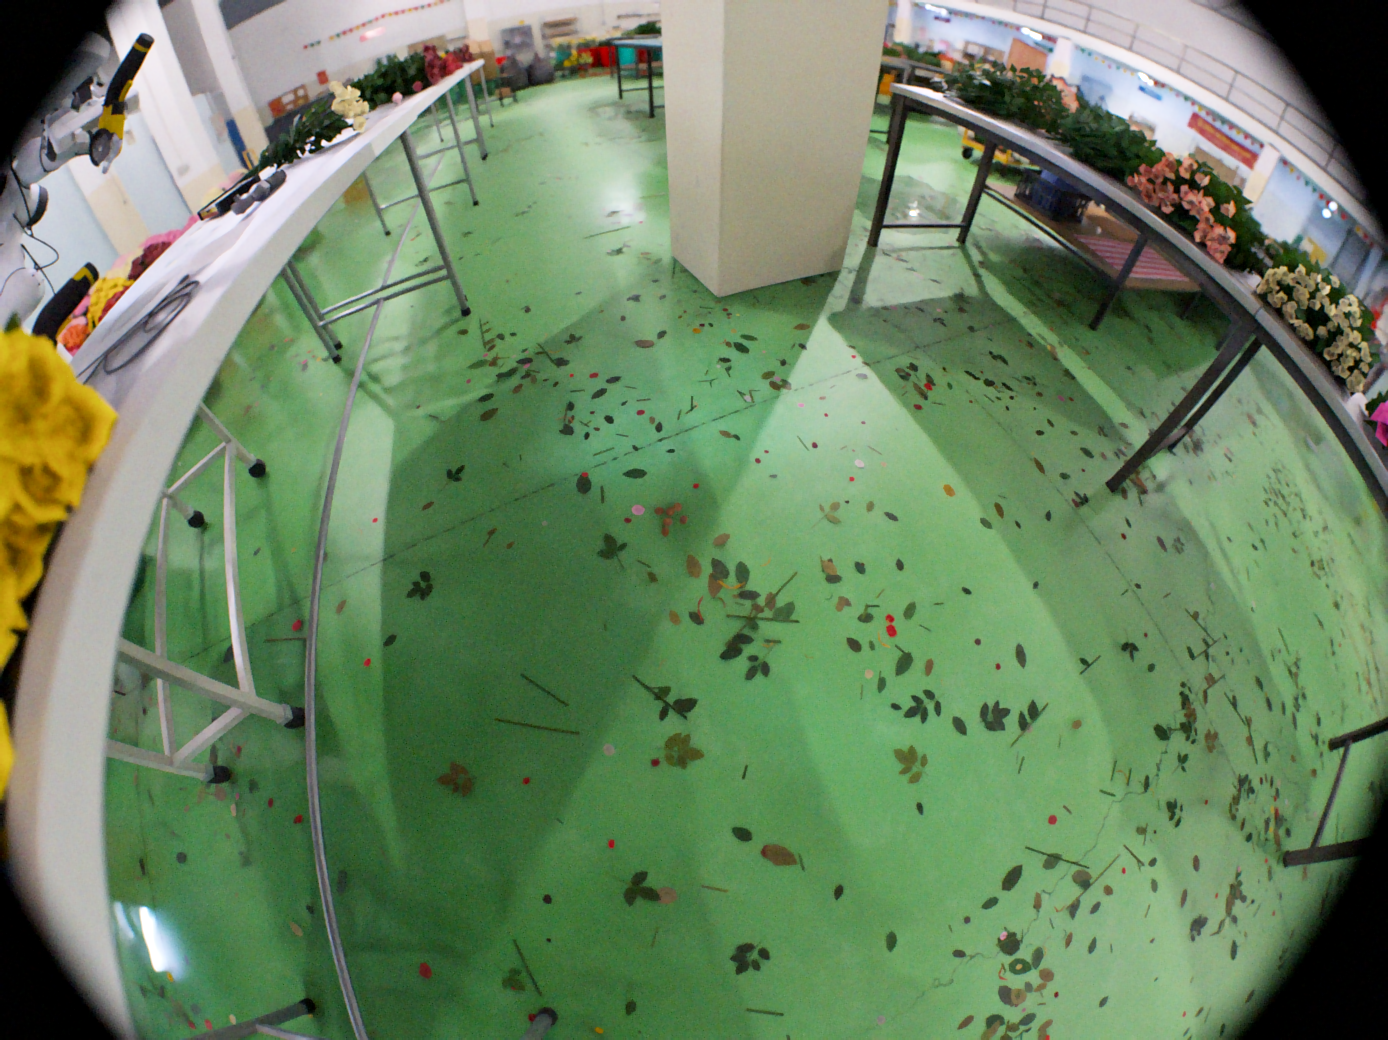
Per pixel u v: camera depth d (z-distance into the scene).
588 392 1.392
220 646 0.952
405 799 0.793
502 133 3.712
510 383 1.434
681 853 0.755
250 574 1.080
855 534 1.108
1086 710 0.822
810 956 0.628
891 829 0.751
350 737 0.856
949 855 0.705
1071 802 0.715
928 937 0.618
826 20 0.860
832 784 0.812
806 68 0.991
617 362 1.463
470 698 0.919
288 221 0.423
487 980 0.597
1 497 0.092
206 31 3.266
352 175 0.615
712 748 0.863
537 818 0.789
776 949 0.642
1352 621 0.700
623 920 0.683
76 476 0.161
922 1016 0.520
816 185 1.378
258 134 6.186
